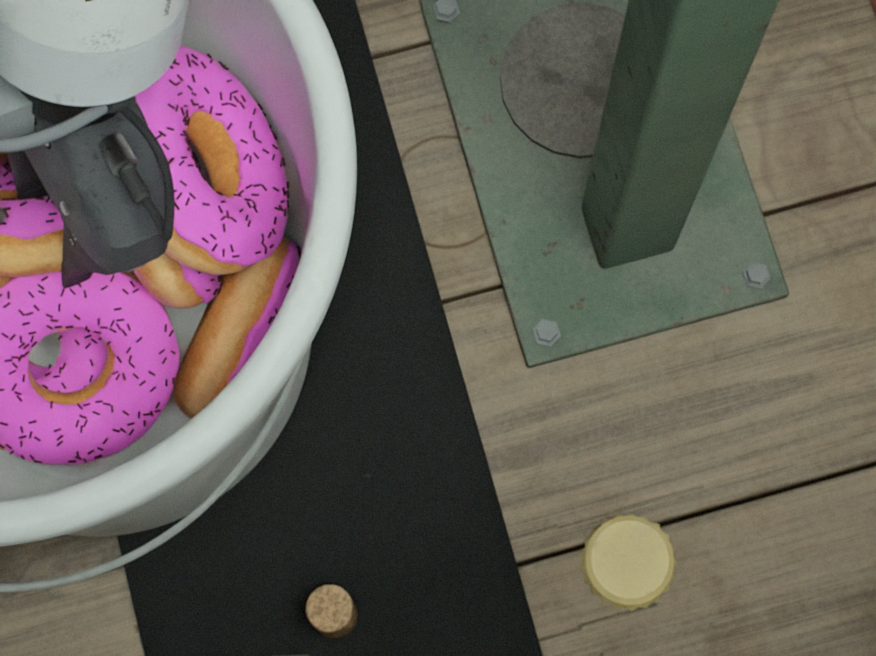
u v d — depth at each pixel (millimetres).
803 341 964
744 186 978
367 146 991
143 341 838
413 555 936
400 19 1013
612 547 635
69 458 851
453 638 925
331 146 697
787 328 966
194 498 875
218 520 941
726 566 935
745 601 931
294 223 912
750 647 925
